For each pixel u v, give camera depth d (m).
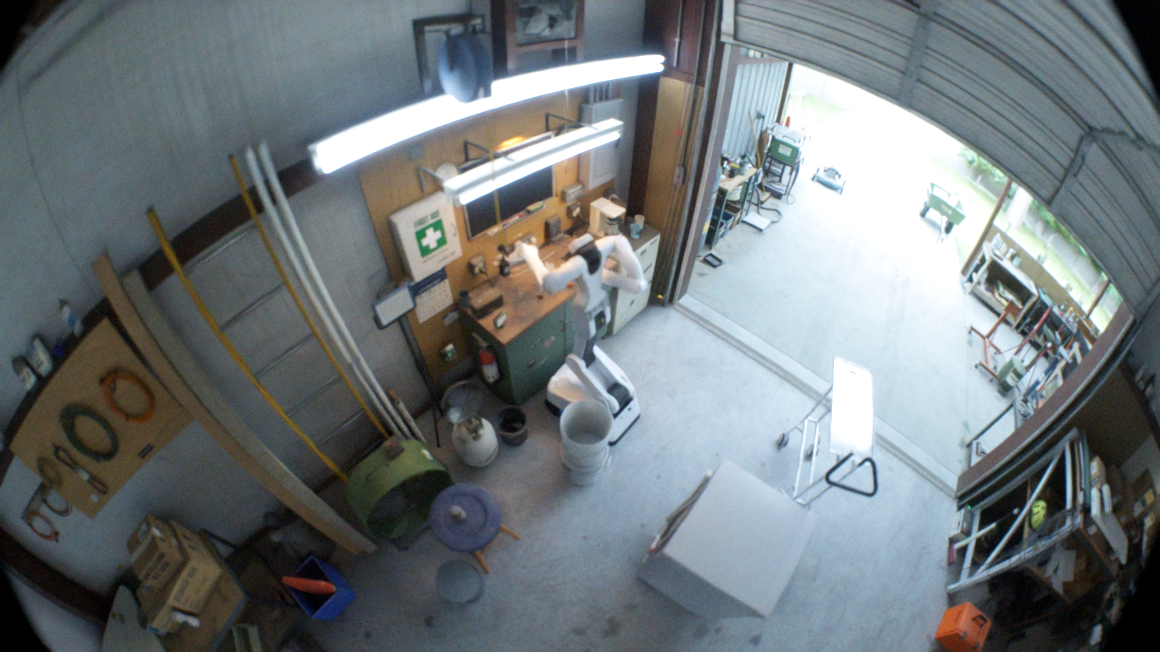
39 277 0.417
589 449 2.145
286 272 1.618
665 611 2.011
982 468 1.989
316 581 1.684
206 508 1.606
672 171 3.077
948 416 2.833
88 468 0.677
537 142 2.412
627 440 2.906
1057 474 1.171
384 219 1.897
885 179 7.089
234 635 1.247
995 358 3.330
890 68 1.391
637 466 2.755
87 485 0.660
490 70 1.254
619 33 2.419
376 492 1.837
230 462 1.706
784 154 5.199
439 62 1.328
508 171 1.799
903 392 3.101
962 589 1.570
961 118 1.218
